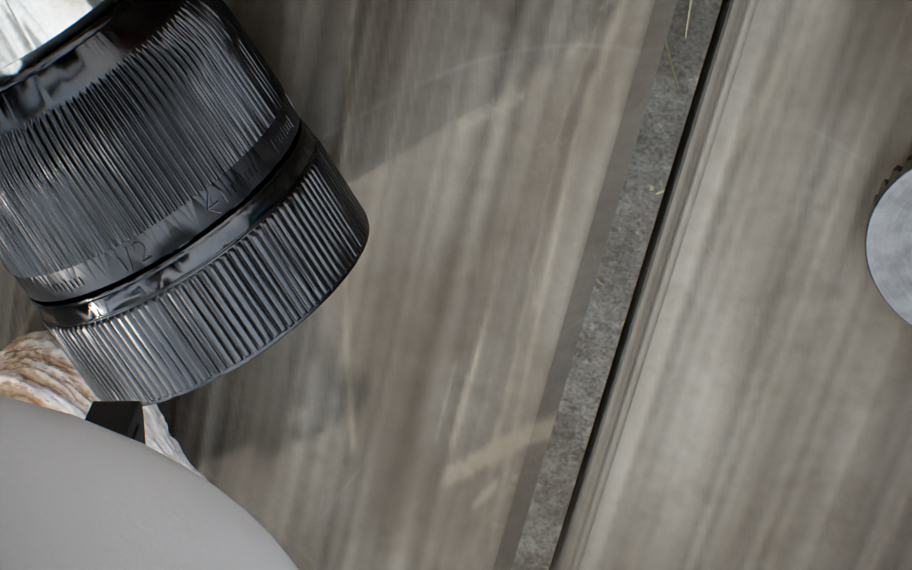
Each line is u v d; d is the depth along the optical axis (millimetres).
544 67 297
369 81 303
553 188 307
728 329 315
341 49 301
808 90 292
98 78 268
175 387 282
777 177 300
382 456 339
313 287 282
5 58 268
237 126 276
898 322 309
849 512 329
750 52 290
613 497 335
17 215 274
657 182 1028
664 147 1017
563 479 1135
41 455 155
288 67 304
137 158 270
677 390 322
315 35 301
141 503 155
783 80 292
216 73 275
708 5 974
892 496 326
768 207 303
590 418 1110
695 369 320
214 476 348
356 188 313
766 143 297
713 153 300
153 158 270
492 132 304
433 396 331
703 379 320
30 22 267
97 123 268
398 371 330
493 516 342
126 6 271
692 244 308
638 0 289
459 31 297
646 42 293
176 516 156
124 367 283
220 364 280
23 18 267
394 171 311
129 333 279
